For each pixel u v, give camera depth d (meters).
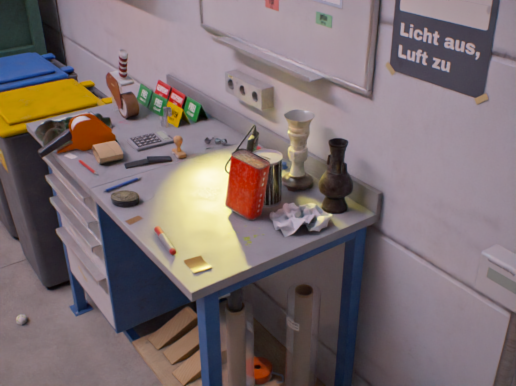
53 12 3.853
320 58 1.875
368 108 1.789
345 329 2.084
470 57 1.453
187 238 1.767
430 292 1.801
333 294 2.216
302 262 2.324
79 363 2.652
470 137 1.522
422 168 1.684
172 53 2.696
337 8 1.752
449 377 1.840
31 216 2.821
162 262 1.669
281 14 1.968
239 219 1.850
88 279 2.575
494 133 1.462
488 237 1.567
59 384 2.552
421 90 1.607
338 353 2.163
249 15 2.113
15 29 3.660
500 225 1.526
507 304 1.438
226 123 2.447
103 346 2.739
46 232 2.902
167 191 2.001
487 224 1.558
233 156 1.780
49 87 2.956
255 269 1.657
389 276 1.932
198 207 1.913
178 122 2.428
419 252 1.790
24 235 3.024
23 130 2.604
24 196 2.759
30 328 2.844
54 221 2.899
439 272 1.750
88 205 2.252
